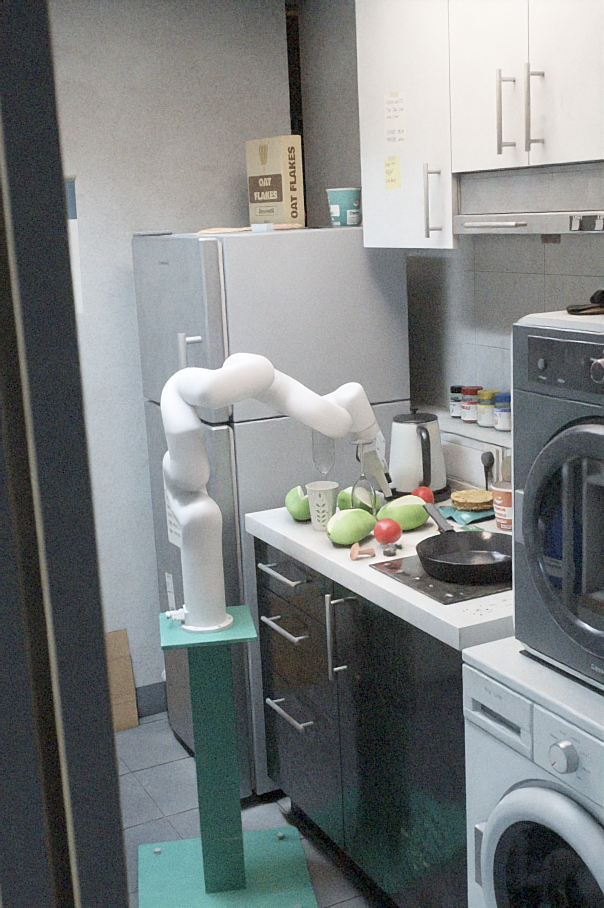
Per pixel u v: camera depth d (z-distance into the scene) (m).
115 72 3.383
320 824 2.824
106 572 3.644
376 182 2.854
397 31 2.674
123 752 3.547
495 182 2.455
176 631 2.639
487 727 1.991
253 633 2.604
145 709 3.790
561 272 2.749
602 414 1.700
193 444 2.539
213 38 3.500
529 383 1.848
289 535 2.724
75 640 0.661
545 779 1.867
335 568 2.503
